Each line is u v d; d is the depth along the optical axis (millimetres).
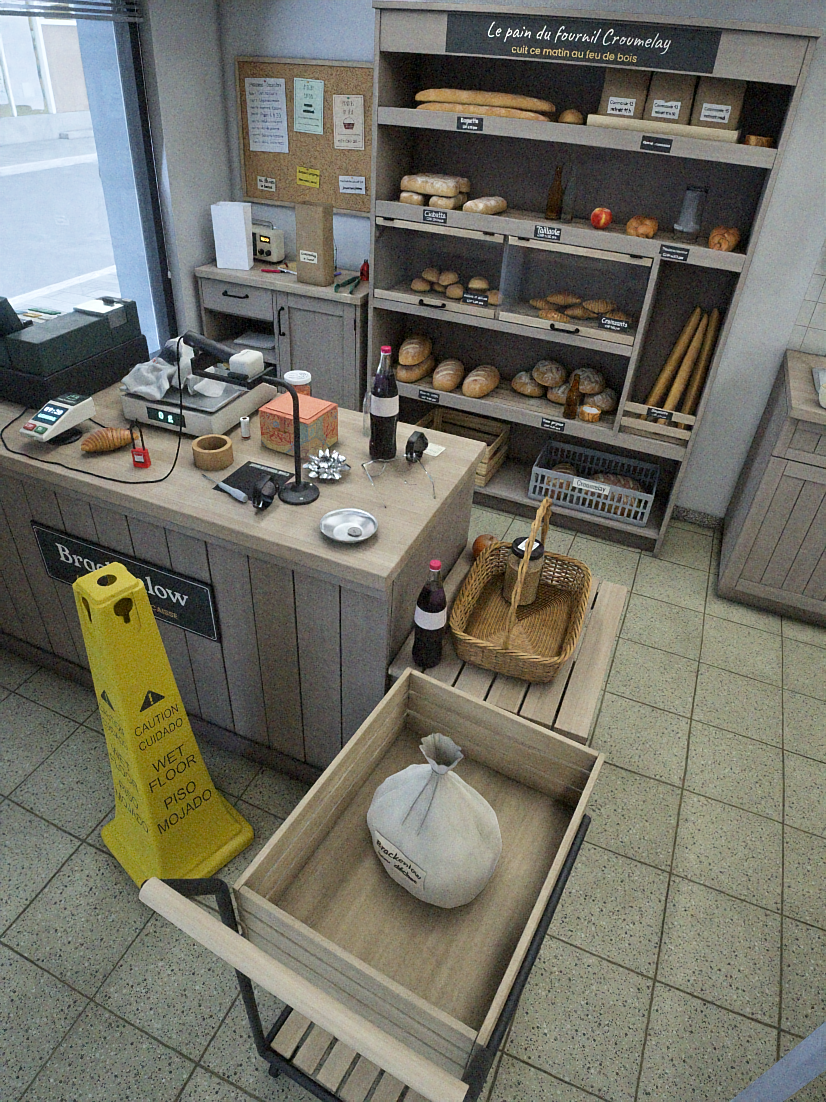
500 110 2399
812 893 1811
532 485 3132
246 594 1674
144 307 3354
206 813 1729
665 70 2096
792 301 2621
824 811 2023
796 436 2317
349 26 2717
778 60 1967
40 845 1812
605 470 3268
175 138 2886
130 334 2048
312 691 1778
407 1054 666
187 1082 1402
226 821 1793
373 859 1210
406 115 2473
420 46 2333
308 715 1844
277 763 2020
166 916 772
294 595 1608
